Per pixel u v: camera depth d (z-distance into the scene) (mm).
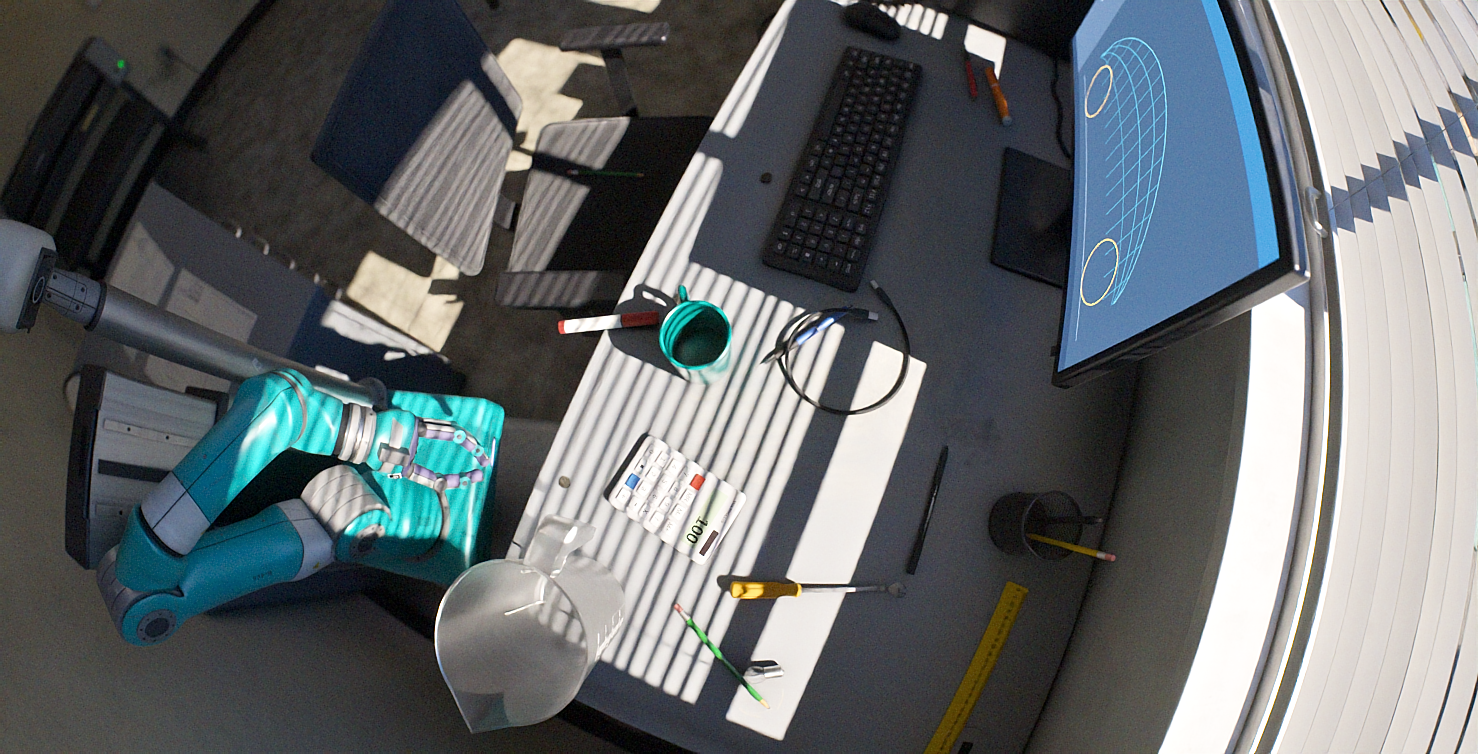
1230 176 297
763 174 756
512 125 988
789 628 596
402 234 1579
